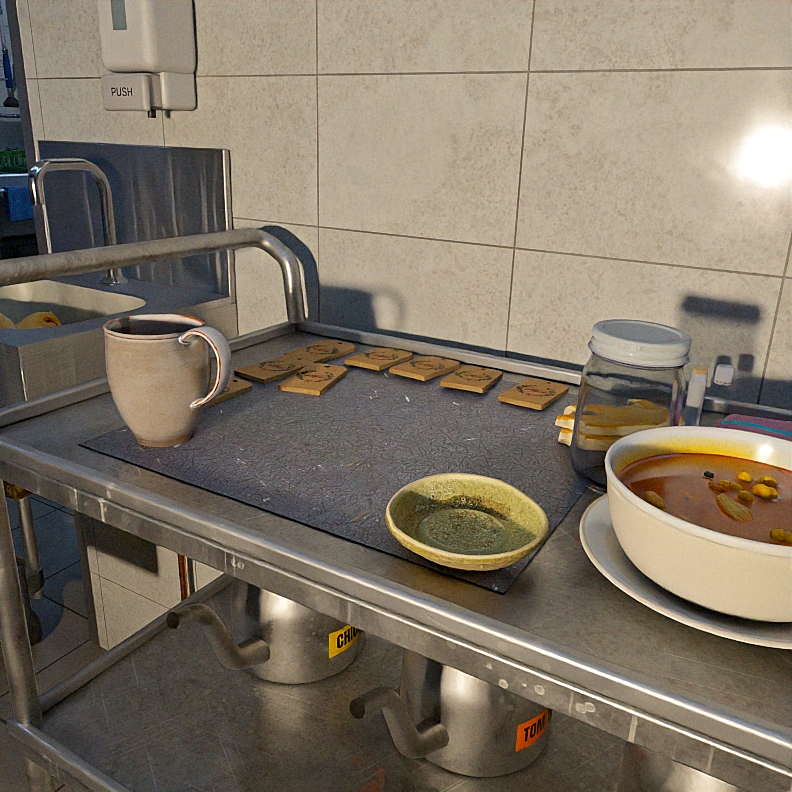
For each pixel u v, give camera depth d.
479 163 0.895
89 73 1.194
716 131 0.755
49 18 1.207
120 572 1.548
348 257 1.032
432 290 0.977
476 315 0.954
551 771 0.734
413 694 0.737
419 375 0.832
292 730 0.774
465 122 0.890
